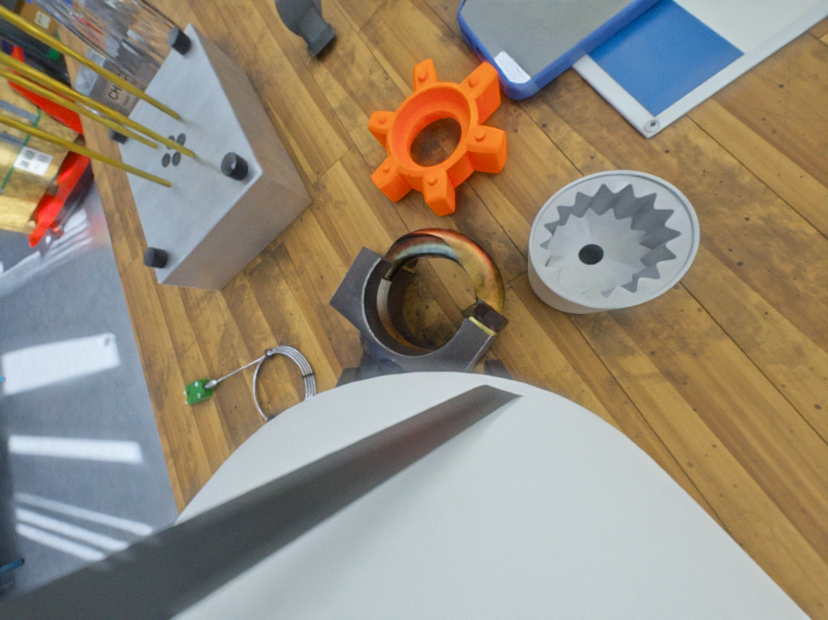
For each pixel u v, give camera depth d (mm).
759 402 107
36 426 2454
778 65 111
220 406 231
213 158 182
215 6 272
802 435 102
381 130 156
